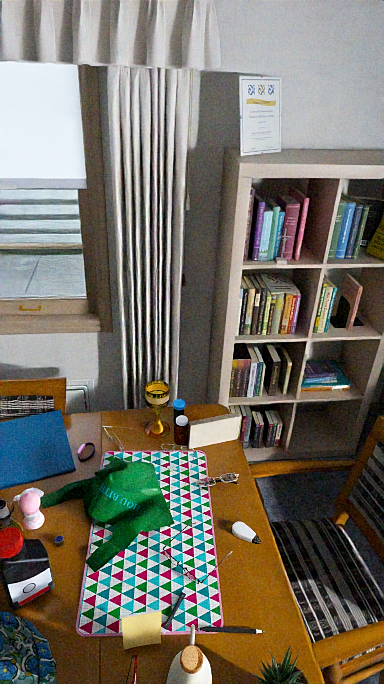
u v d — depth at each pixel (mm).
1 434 1554
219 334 2172
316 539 1588
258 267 1902
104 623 1059
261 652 1023
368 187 2121
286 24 1751
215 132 1924
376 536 1507
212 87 1835
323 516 2219
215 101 1862
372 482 1518
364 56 1837
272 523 1656
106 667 987
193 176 2008
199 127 1907
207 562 1195
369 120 1967
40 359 2412
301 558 1526
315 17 1749
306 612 1375
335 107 1925
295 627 1070
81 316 2338
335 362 2522
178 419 1521
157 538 1249
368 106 1937
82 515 1306
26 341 2346
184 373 2564
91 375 2501
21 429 1578
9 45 1492
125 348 2275
